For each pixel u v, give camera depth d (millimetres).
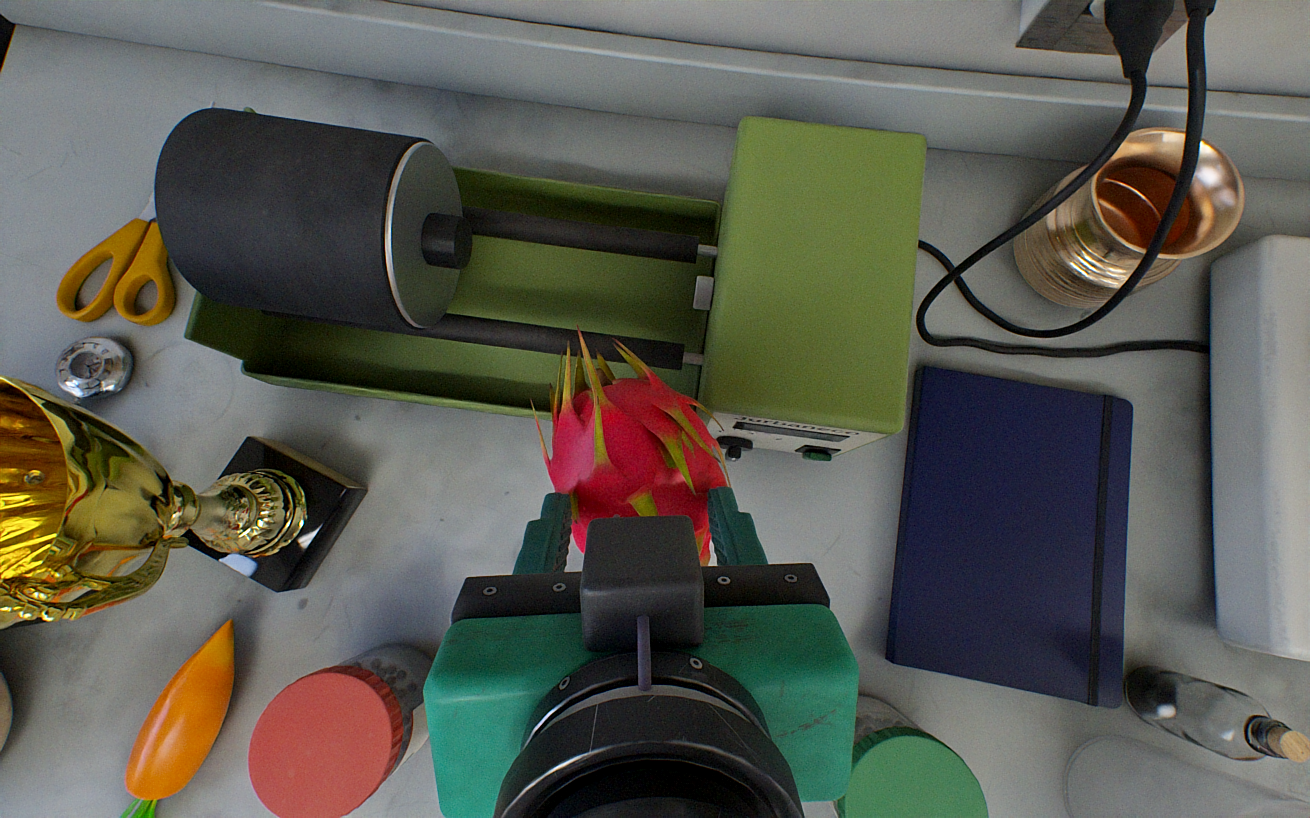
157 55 558
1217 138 495
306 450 500
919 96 484
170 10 512
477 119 549
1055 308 518
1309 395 442
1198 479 495
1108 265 457
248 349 463
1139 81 342
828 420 353
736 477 495
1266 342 453
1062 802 456
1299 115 469
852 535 487
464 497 493
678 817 124
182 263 370
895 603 467
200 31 530
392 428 503
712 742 134
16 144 544
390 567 484
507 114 550
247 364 469
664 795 131
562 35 484
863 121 518
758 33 473
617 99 530
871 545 486
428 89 554
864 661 471
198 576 484
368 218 350
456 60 514
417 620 477
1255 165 521
